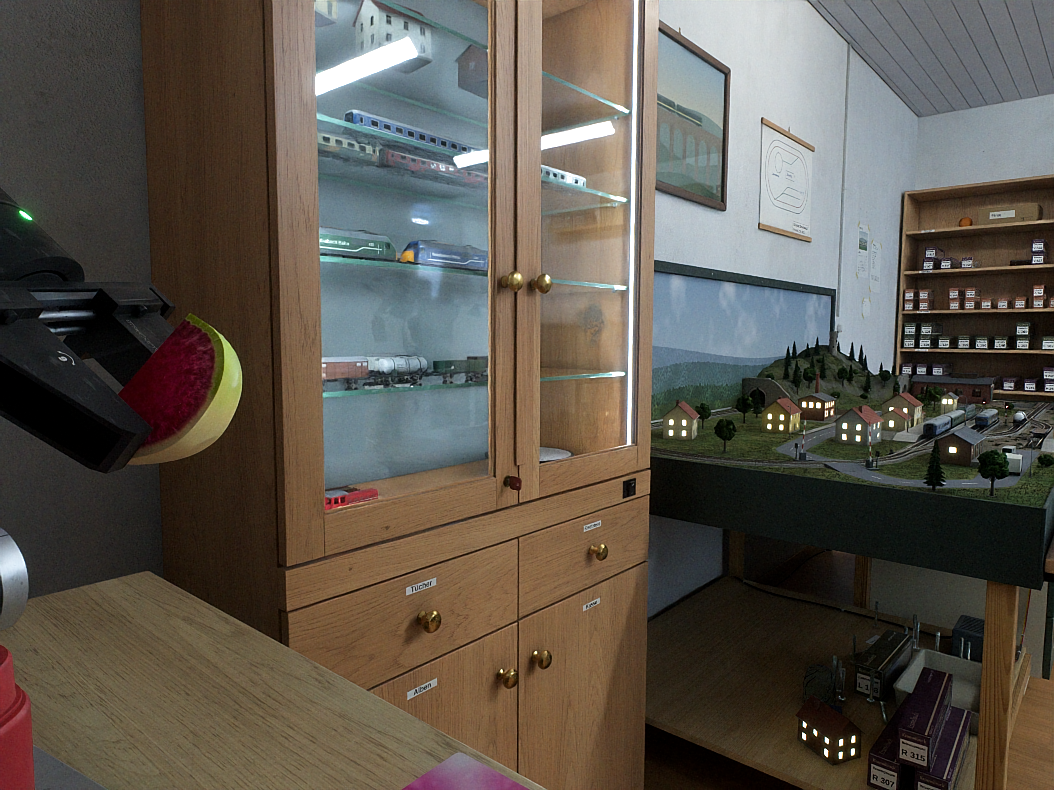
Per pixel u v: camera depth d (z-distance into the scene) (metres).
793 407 2.133
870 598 2.483
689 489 1.592
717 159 2.567
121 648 0.603
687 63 2.359
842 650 2.122
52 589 1.037
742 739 1.652
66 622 0.657
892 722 1.592
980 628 2.083
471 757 0.450
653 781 1.775
